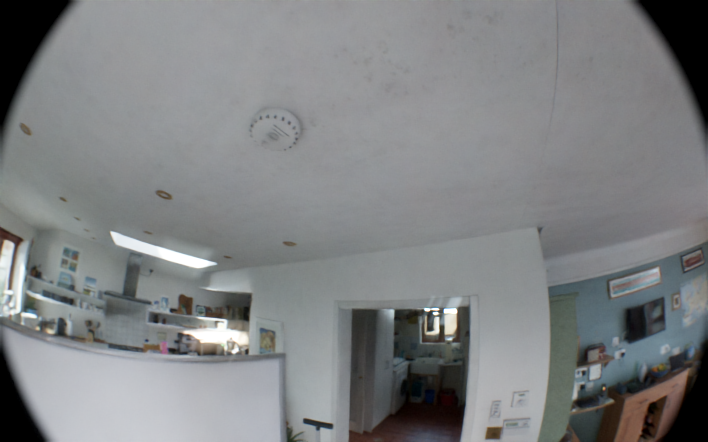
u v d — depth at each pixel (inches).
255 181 25.46
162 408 19.54
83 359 10.89
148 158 18.06
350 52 10.59
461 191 26.36
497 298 37.05
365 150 20.28
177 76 9.89
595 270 51.20
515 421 24.61
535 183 22.06
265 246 54.83
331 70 11.95
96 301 60.81
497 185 23.97
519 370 29.47
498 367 32.21
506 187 24.09
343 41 9.81
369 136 18.38
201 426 24.00
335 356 53.12
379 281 53.59
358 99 14.44
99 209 29.47
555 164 17.68
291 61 11.03
